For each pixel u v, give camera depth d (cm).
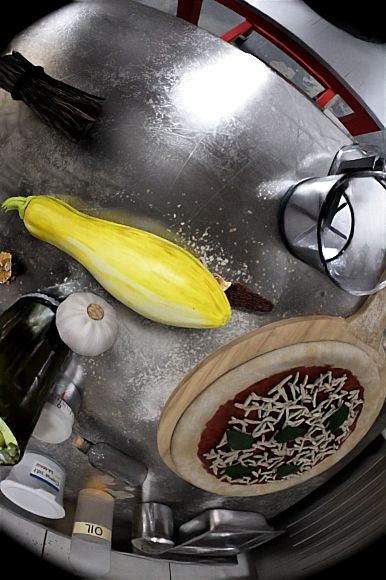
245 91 20.9
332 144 23.0
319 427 31.8
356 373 29.8
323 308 28.3
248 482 34.2
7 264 22.0
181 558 35.6
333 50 28.4
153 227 24.2
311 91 95.0
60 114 18.3
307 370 28.7
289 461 33.4
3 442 12.3
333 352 27.3
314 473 35.6
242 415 29.7
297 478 35.8
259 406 29.0
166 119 21.3
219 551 39.1
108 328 22.4
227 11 78.2
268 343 27.5
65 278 24.7
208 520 36.1
